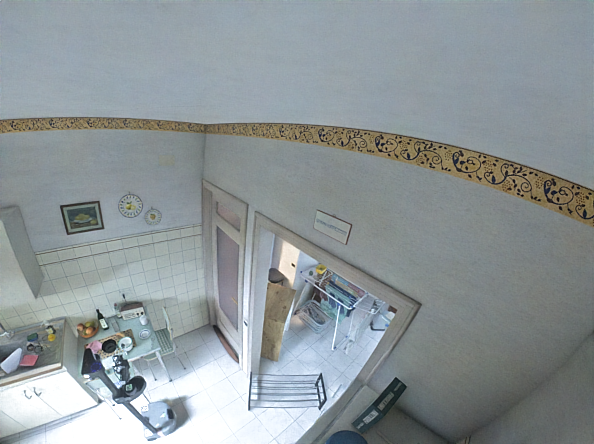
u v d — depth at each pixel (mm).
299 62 246
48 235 1054
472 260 541
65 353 1039
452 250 586
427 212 631
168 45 196
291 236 1107
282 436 1535
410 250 693
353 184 820
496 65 118
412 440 592
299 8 126
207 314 2673
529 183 393
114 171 1339
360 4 108
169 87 421
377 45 163
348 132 791
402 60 178
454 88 198
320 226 970
